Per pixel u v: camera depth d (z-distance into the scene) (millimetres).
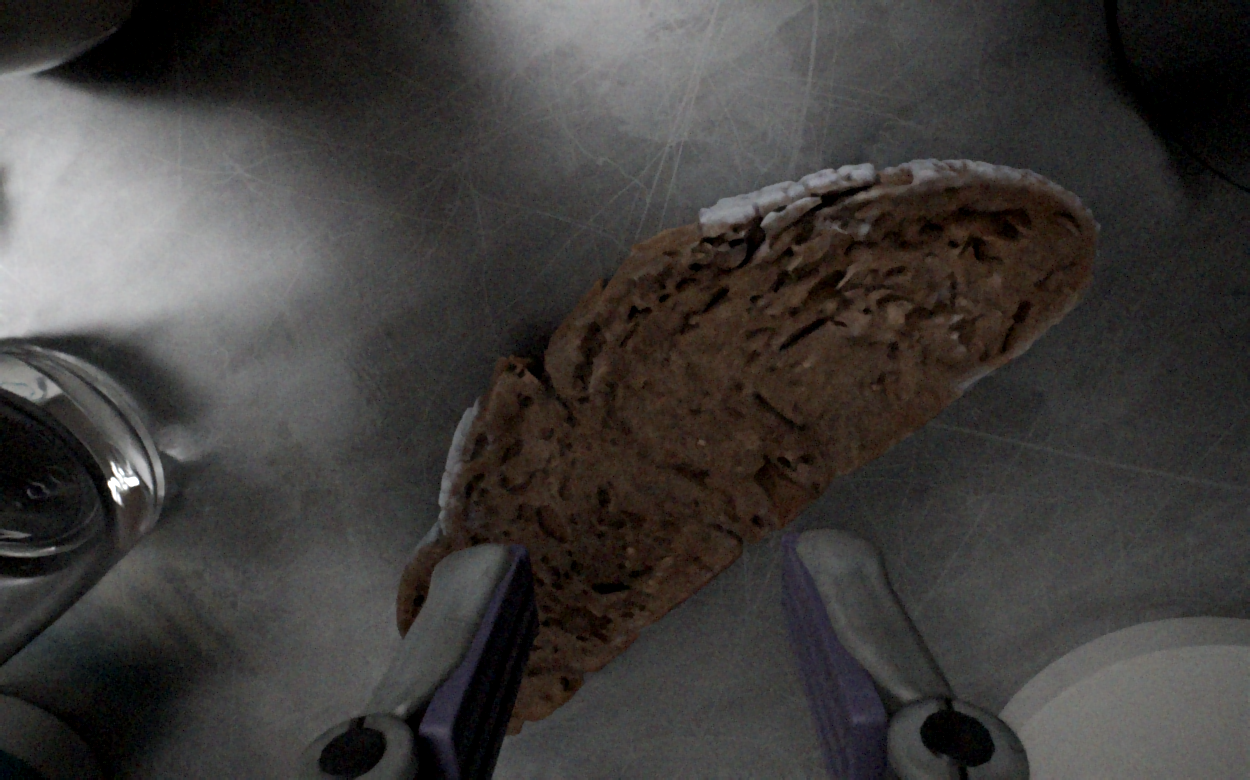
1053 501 160
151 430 168
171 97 138
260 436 167
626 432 145
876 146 133
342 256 149
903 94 130
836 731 72
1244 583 165
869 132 133
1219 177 132
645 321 137
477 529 154
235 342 158
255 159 142
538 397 142
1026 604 172
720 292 137
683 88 132
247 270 151
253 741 209
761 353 138
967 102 129
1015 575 169
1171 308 141
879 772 68
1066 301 128
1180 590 167
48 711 207
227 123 139
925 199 123
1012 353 133
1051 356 147
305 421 165
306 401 162
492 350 155
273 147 141
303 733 206
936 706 65
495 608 88
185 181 144
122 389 164
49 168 145
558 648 169
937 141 132
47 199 148
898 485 161
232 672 198
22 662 200
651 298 135
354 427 164
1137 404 150
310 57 134
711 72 130
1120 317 143
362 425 164
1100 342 145
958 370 135
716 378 140
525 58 131
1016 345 132
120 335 159
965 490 160
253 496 174
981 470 158
